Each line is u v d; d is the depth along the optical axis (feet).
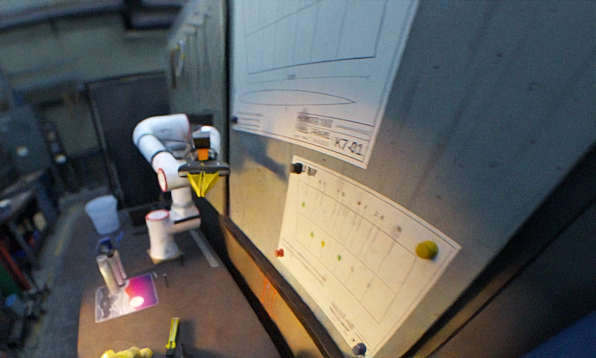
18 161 11.575
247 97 1.481
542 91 0.235
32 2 5.968
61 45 8.323
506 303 0.577
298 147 1.283
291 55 0.893
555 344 0.346
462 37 0.305
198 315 2.956
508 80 0.280
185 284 3.316
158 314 2.994
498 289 0.594
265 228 2.183
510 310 0.568
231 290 3.210
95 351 2.697
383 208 0.925
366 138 0.815
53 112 11.557
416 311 0.955
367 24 0.492
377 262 1.099
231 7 1.030
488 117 0.368
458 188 0.559
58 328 6.739
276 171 1.636
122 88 3.372
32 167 12.362
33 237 9.159
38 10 6.011
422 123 0.558
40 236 9.526
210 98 1.982
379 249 1.054
